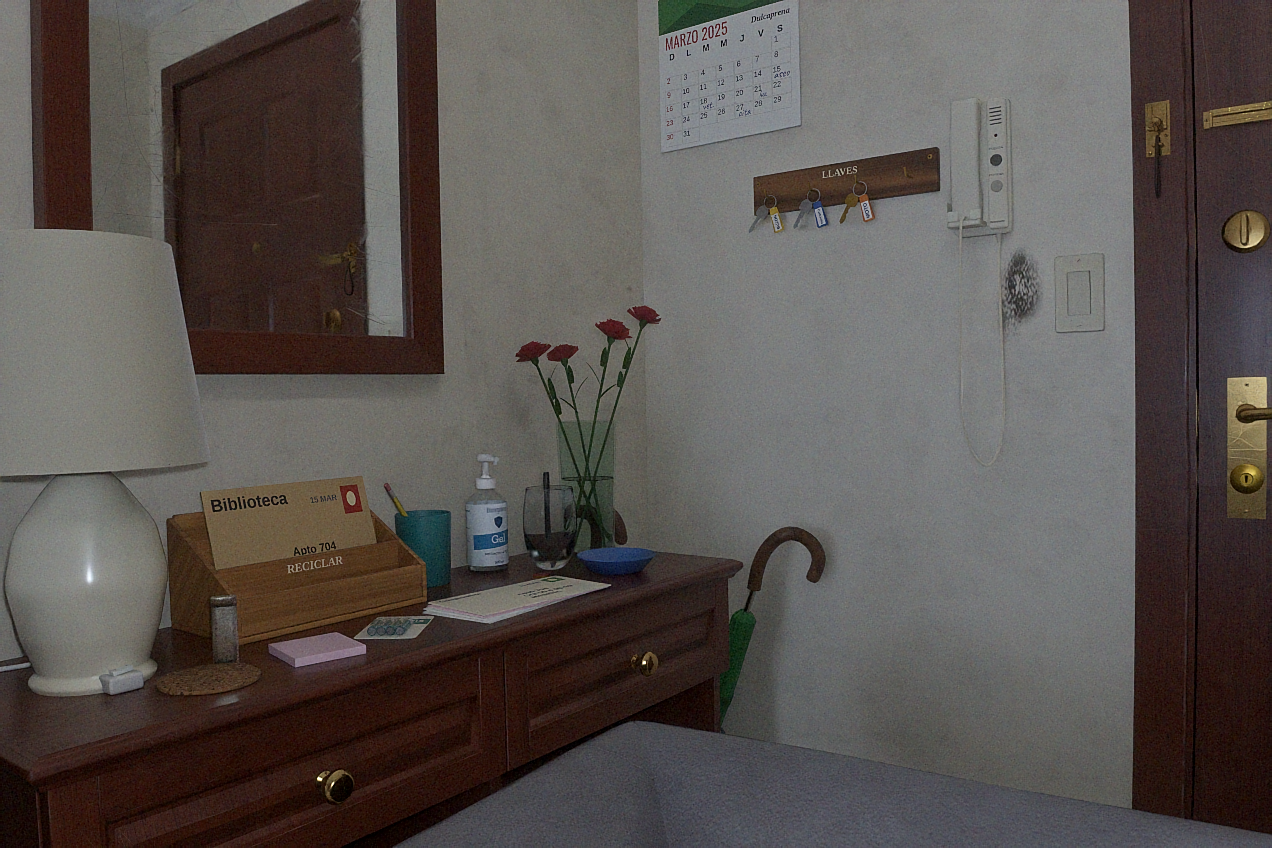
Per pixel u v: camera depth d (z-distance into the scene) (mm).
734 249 1776
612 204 1824
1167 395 1341
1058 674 1460
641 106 1889
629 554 1486
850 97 1626
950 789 807
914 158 1550
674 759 926
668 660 1400
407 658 990
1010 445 1491
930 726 1586
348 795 907
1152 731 1368
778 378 1732
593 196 1778
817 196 1656
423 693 1022
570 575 1410
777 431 1738
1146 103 1339
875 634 1639
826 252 1665
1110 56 1379
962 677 1551
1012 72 1464
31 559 846
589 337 1771
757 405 1760
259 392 1238
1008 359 1488
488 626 1108
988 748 1529
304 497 1216
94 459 814
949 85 1523
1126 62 1366
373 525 1292
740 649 1663
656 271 1884
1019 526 1488
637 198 1887
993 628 1518
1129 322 1381
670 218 1859
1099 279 1396
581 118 1750
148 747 767
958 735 1558
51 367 808
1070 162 1420
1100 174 1395
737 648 1661
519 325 1624
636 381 1887
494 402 1578
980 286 1509
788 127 1690
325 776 917
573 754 907
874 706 1645
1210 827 714
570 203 1727
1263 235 1269
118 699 851
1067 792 1457
